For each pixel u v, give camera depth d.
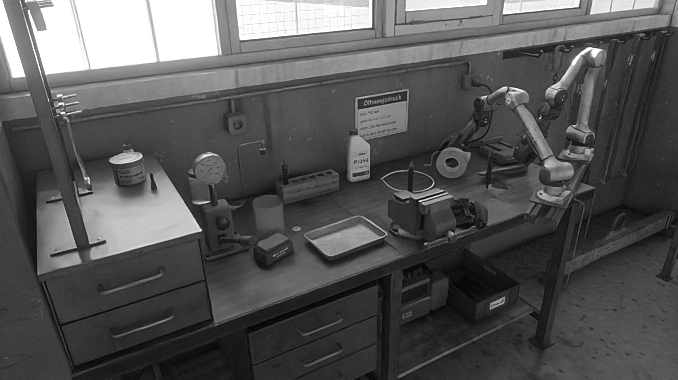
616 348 2.400
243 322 1.365
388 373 1.862
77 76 1.667
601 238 3.008
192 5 1.784
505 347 2.422
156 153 1.820
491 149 2.325
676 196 3.392
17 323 1.452
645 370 2.270
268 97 1.961
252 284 1.481
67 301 1.110
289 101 2.014
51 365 1.555
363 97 2.186
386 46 2.246
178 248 1.200
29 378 1.535
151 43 1.762
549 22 2.724
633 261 3.071
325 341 1.612
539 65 2.697
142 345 1.254
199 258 1.240
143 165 1.479
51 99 1.227
